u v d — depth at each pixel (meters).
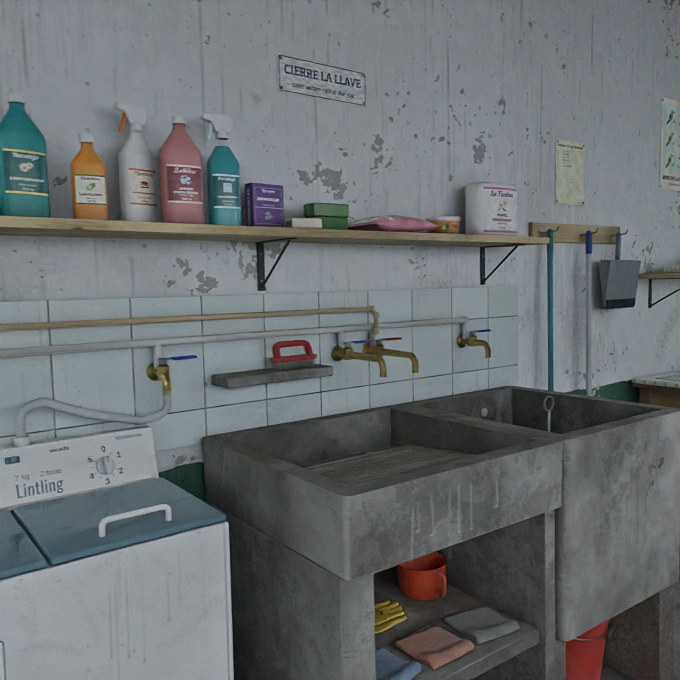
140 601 1.263
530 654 1.832
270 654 1.620
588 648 2.101
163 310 1.794
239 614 1.745
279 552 1.552
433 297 2.398
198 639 1.339
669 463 2.076
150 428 1.693
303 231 1.804
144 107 1.749
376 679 1.564
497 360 2.625
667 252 3.377
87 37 1.657
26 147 1.449
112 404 1.726
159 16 1.761
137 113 1.651
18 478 1.497
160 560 1.282
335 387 2.154
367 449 2.181
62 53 1.624
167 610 1.296
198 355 1.862
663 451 2.050
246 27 1.913
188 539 1.314
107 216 1.560
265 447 1.949
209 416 1.891
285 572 1.535
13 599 1.130
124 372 1.740
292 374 1.930
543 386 2.829
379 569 1.382
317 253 2.099
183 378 1.838
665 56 3.262
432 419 2.075
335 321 2.140
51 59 1.610
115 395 1.729
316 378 2.107
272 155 1.984
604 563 1.888
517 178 2.658
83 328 1.673
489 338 2.590
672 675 2.207
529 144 2.691
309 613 1.461
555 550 1.798
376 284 2.250
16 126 1.438
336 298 2.138
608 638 2.105
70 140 1.644
